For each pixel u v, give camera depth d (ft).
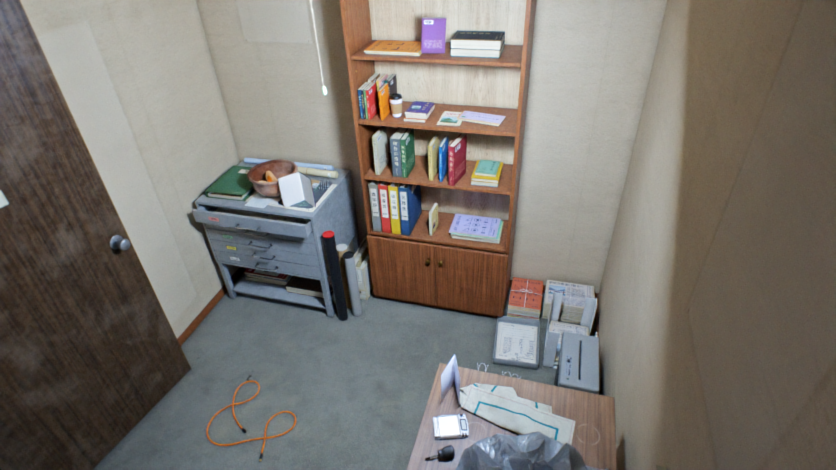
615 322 7.545
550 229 9.548
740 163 3.360
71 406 7.106
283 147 10.237
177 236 9.257
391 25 8.082
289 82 9.308
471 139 8.860
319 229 9.005
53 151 6.142
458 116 8.070
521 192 9.261
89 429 7.462
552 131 8.409
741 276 3.087
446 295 9.817
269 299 10.704
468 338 9.556
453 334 9.656
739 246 3.185
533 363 8.794
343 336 9.746
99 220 6.910
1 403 6.192
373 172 8.903
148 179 8.396
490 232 9.092
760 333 2.718
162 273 9.009
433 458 5.147
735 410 2.894
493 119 7.907
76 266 6.741
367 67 8.277
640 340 5.671
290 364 9.241
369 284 10.531
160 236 8.841
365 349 9.453
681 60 5.521
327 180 9.708
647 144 6.927
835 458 1.913
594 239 9.397
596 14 7.192
